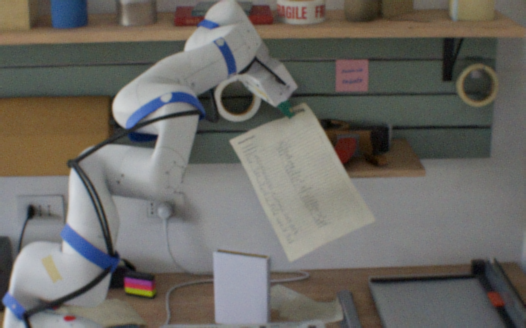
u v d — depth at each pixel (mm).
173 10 2259
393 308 2193
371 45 2277
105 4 2247
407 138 2352
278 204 2118
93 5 2247
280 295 2327
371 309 2255
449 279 2331
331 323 2192
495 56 2299
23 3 2052
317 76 2295
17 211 2386
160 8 2257
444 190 2428
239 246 2449
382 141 2221
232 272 2144
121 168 1570
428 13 2221
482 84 2318
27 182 2373
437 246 2474
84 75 2269
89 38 2029
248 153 2114
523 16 2299
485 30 2061
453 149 2366
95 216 1521
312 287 2372
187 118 1589
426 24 2087
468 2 2124
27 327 1494
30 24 2084
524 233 2473
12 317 1527
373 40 2274
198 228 2429
